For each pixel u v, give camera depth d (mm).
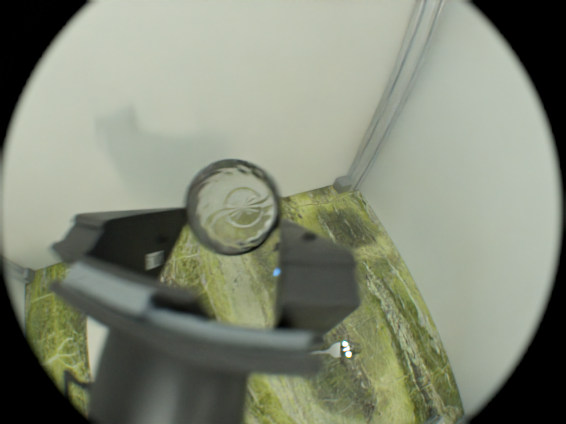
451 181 298
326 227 515
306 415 265
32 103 96
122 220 77
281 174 467
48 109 122
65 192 233
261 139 358
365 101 358
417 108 319
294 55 238
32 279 280
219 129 305
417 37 210
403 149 394
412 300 416
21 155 125
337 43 234
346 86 314
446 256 339
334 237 501
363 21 203
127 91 184
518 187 161
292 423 253
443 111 265
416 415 237
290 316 63
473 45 142
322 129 391
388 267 465
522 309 145
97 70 137
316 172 513
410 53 243
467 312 280
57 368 184
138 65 165
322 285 59
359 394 291
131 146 252
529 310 129
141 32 132
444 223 334
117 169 269
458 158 269
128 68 160
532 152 122
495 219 216
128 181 300
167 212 123
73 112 155
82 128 181
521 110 118
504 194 191
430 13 157
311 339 82
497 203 208
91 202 286
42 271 316
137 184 316
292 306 56
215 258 442
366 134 446
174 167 328
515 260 175
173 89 216
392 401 272
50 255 311
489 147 200
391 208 485
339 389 300
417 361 325
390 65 290
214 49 194
